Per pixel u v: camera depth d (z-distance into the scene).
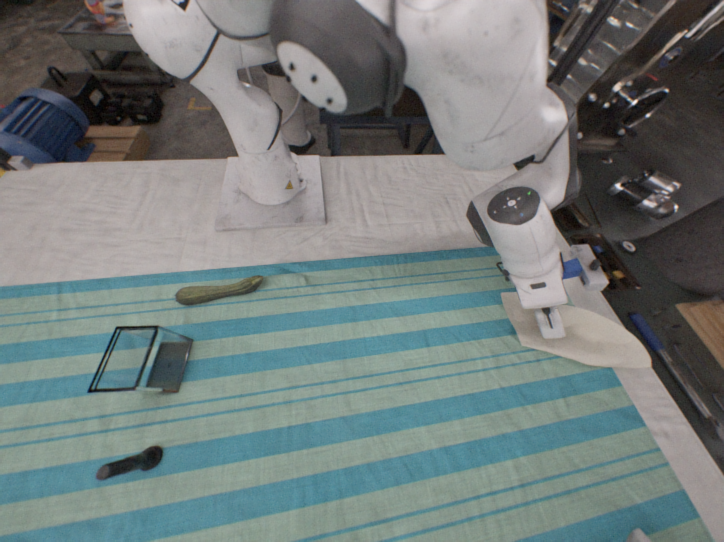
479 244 0.646
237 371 0.443
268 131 0.490
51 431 0.376
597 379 0.492
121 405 0.402
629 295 0.891
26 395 0.396
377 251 0.606
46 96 1.492
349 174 0.740
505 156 0.261
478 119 0.216
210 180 0.678
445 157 0.826
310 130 2.269
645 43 0.854
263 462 0.381
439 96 0.211
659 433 0.452
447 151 0.279
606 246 0.997
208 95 0.410
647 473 0.417
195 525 0.340
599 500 0.393
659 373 0.751
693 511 0.396
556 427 0.442
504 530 0.365
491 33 0.163
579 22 1.065
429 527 0.360
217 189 0.663
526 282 0.409
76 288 0.493
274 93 1.726
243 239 0.589
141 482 0.357
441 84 0.200
